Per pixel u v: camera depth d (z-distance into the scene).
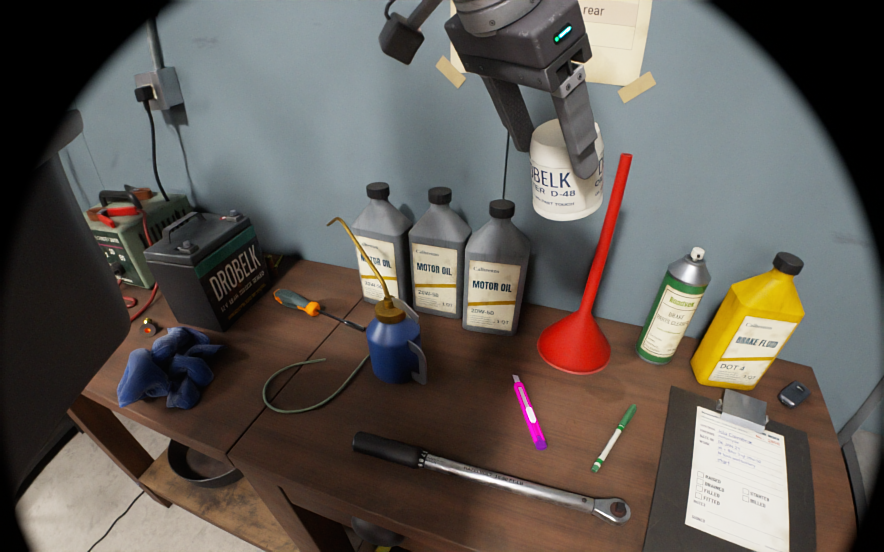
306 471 0.529
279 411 0.600
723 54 0.433
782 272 0.490
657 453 0.541
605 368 0.665
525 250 0.615
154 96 0.718
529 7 0.241
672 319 0.602
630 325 0.749
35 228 0.094
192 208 0.975
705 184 0.554
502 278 0.645
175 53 0.689
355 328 0.732
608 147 0.573
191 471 1.269
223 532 1.347
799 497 0.474
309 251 0.935
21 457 0.092
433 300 0.752
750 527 0.450
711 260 0.624
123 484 1.472
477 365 0.674
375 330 0.592
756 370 0.587
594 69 0.509
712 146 0.517
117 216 0.800
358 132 0.696
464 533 0.466
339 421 0.590
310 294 0.837
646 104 0.515
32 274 0.095
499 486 0.493
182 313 0.743
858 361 0.617
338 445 0.559
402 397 0.623
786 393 0.597
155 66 0.697
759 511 0.465
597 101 0.536
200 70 0.702
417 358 0.630
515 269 0.629
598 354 0.650
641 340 0.672
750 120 0.473
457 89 0.592
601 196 0.414
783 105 0.439
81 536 1.297
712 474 0.508
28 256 0.093
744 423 0.562
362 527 0.576
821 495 0.475
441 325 0.755
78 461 1.541
